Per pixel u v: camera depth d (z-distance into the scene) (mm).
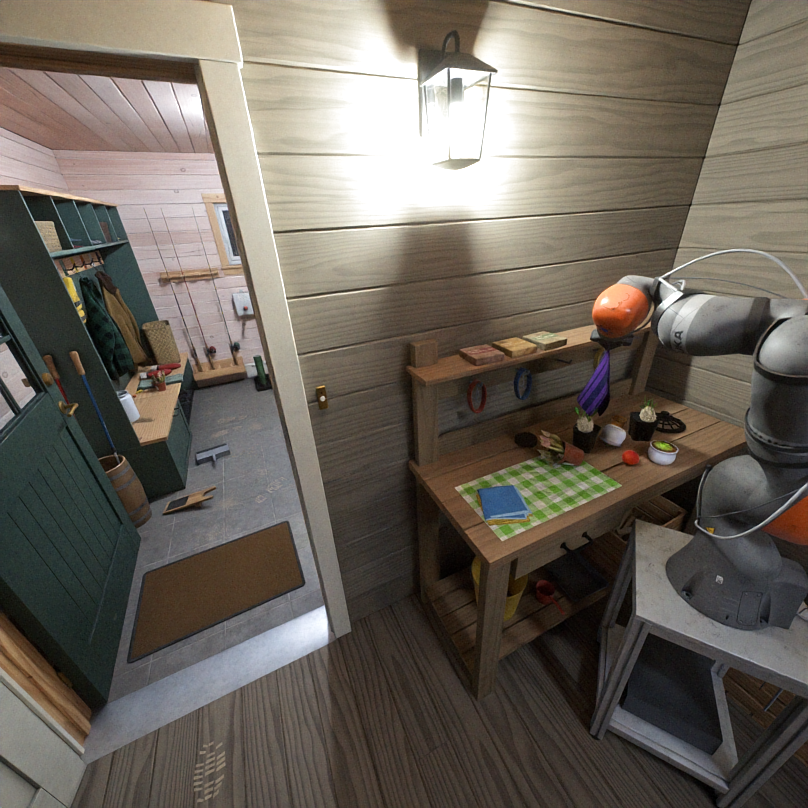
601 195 1341
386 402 1302
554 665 1535
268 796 1233
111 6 661
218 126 786
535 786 1224
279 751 1333
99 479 1924
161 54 712
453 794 1215
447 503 1221
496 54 996
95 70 745
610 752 1291
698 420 1609
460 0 912
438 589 1724
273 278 950
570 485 1271
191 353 4133
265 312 975
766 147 1322
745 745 1296
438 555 1687
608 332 1002
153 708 1467
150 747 1364
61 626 1338
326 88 866
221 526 2322
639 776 1236
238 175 833
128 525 2121
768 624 954
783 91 1255
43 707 1241
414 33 898
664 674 1278
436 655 1589
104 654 1554
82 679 1398
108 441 2217
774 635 939
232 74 763
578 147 1219
